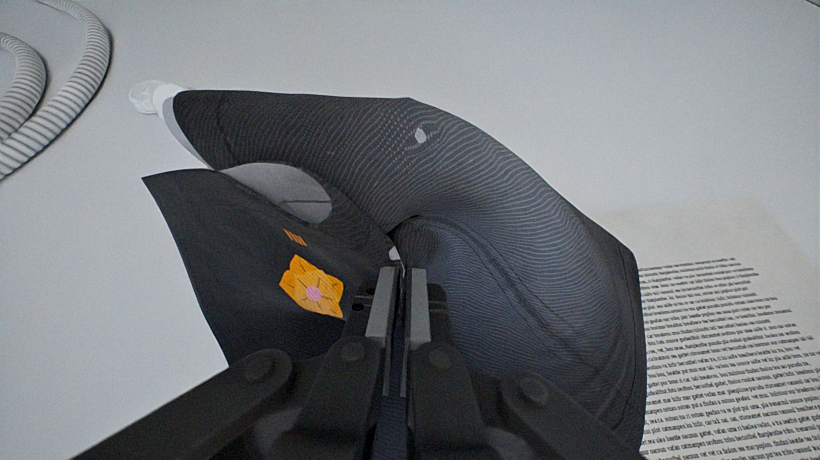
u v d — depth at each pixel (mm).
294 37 296
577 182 206
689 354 151
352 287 112
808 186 202
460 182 88
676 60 272
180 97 93
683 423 137
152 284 173
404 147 78
